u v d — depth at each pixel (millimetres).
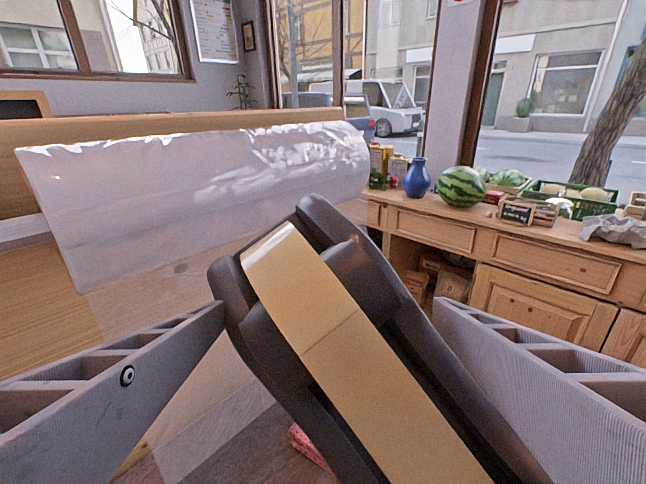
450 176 1329
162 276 269
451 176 1326
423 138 1961
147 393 59
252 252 93
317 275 78
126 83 2237
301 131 242
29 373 50
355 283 94
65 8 1959
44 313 215
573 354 57
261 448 313
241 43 2763
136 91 2294
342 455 99
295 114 324
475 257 1329
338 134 262
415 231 1497
